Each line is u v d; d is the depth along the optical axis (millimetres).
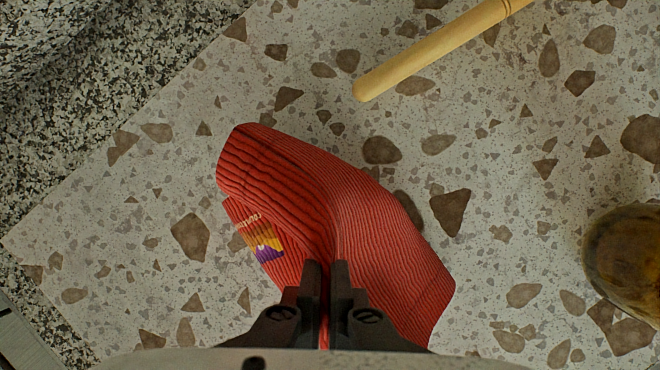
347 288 118
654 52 261
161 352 73
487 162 274
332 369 67
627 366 276
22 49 270
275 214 156
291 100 282
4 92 291
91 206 299
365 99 265
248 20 281
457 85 272
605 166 268
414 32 272
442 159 277
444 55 272
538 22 266
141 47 290
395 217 212
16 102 300
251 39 281
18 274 310
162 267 298
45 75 297
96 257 302
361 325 99
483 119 273
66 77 296
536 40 266
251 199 164
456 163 276
